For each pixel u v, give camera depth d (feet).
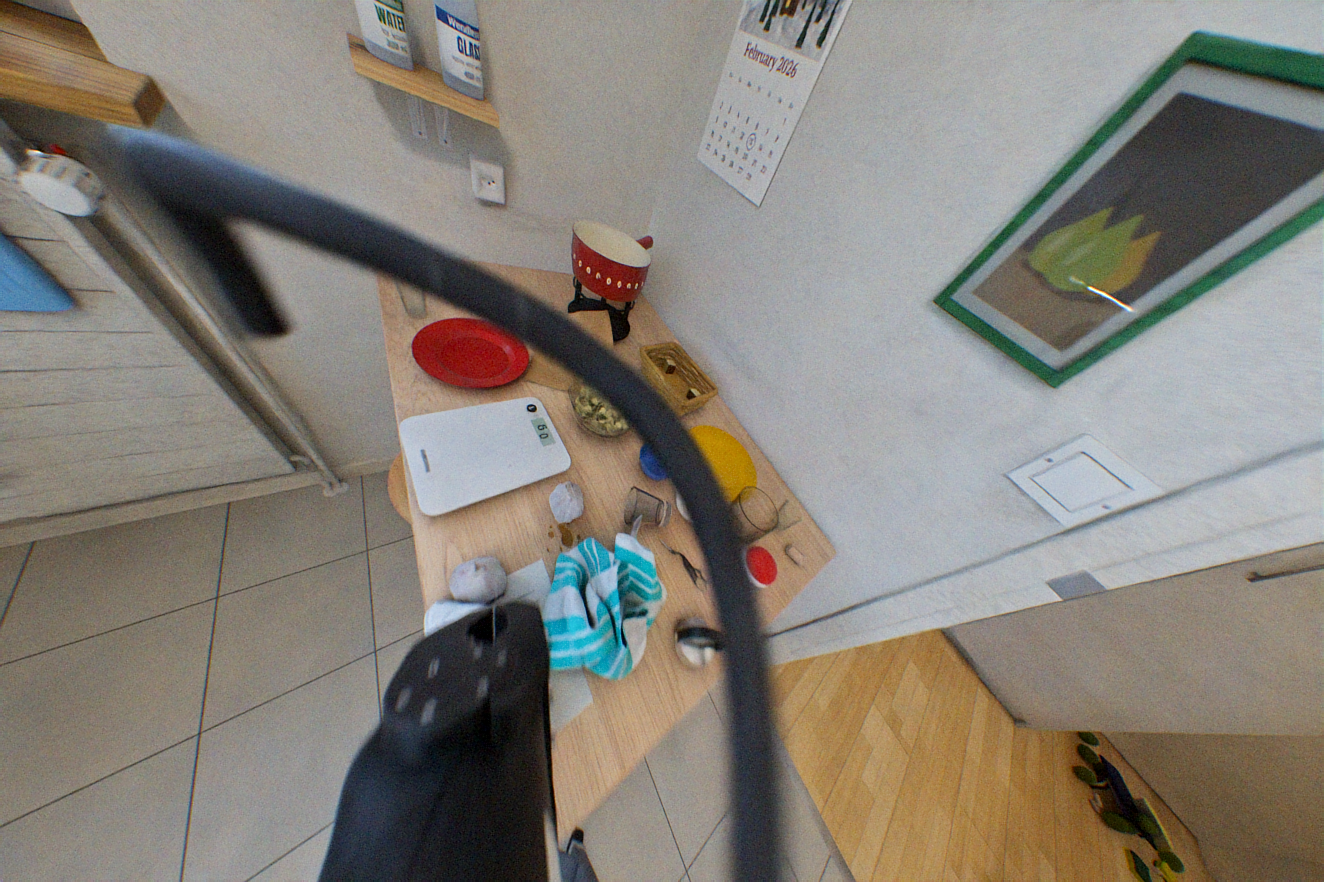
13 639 2.072
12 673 2.001
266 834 2.015
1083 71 1.095
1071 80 1.117
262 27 1.455
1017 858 3.792
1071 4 1.088
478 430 1.553
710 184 2.478
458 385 1.658
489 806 0.272
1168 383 1.083
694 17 2.234
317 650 2.570
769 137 2.010
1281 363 0.931
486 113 1.747
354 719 2.432
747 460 2.280
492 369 1.887
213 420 2.243
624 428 1.936
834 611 2.340
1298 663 3.093
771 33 1.876
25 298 1.442
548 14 1.874
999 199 1.305
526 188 2.428
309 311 2.266
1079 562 1.299
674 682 1.281
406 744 0.318
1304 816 4.325
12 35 1.205
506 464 1.503
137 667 2.192
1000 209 1.308
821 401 2.098
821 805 3.317
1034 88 1.182
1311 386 0.905
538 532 1.427
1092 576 1.280
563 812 0.951
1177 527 1.101
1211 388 1.024
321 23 1.523
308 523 3.034
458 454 1.438
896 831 3.450
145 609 2.353
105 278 1.574
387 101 1.790
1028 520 1.423
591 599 1.104
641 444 2.030
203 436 2.275
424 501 1.263
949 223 1.438
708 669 1.364
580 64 2.098
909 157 1.503
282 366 2.414
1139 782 5.359
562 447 1.694
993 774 4.344
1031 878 3.717
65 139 1.401
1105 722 4.200
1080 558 1.294
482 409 1.637
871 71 1.553
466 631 0.512
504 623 0.579
